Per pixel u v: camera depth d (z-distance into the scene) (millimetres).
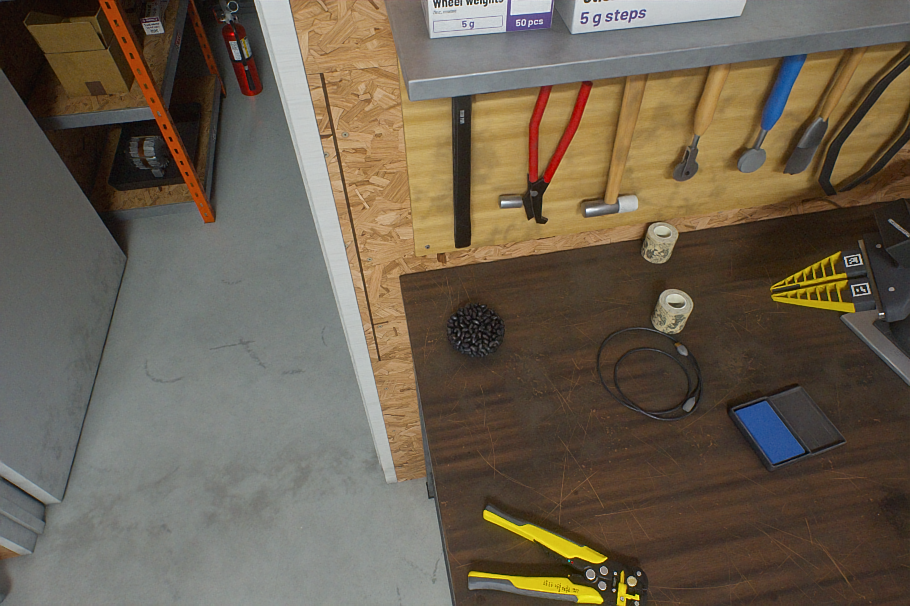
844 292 951
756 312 927
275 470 1688
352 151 783
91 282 1929
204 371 1898
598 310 933
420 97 493
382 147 788
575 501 743
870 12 540
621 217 961
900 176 1043
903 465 770
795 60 741
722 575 688
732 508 736
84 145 2323
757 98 825
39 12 1855
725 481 758
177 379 1881
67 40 1818
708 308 933
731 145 885
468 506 740
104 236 2054
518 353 883
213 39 3232
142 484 1667
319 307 2058
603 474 765
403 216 890
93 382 1865
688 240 1027
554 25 534
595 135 820
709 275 976
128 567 1530
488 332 871
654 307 935
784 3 554
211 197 2423
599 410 822
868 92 857
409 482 1661
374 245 926
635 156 865
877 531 718
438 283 971
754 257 1000
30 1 2102
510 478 762
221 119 2765
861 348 883
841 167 970
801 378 852
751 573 689
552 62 495
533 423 811
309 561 1533
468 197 822
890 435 796
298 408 1811
